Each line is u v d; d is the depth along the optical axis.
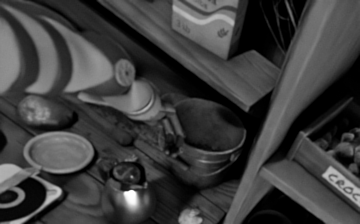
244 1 0.587
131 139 0.822
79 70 0.340
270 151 0.421
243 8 0.600
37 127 0.765
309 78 0.344
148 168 0.819
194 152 0.697
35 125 0.759
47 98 0.773
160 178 0.813
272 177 0.428
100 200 0.726
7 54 0.277
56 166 0.729
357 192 0.408
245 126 0.856
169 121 0.622
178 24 0.631
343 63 0.497
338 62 0.448
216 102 0.803
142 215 0.705
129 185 0.617
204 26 0.614
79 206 0.702
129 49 0.907
